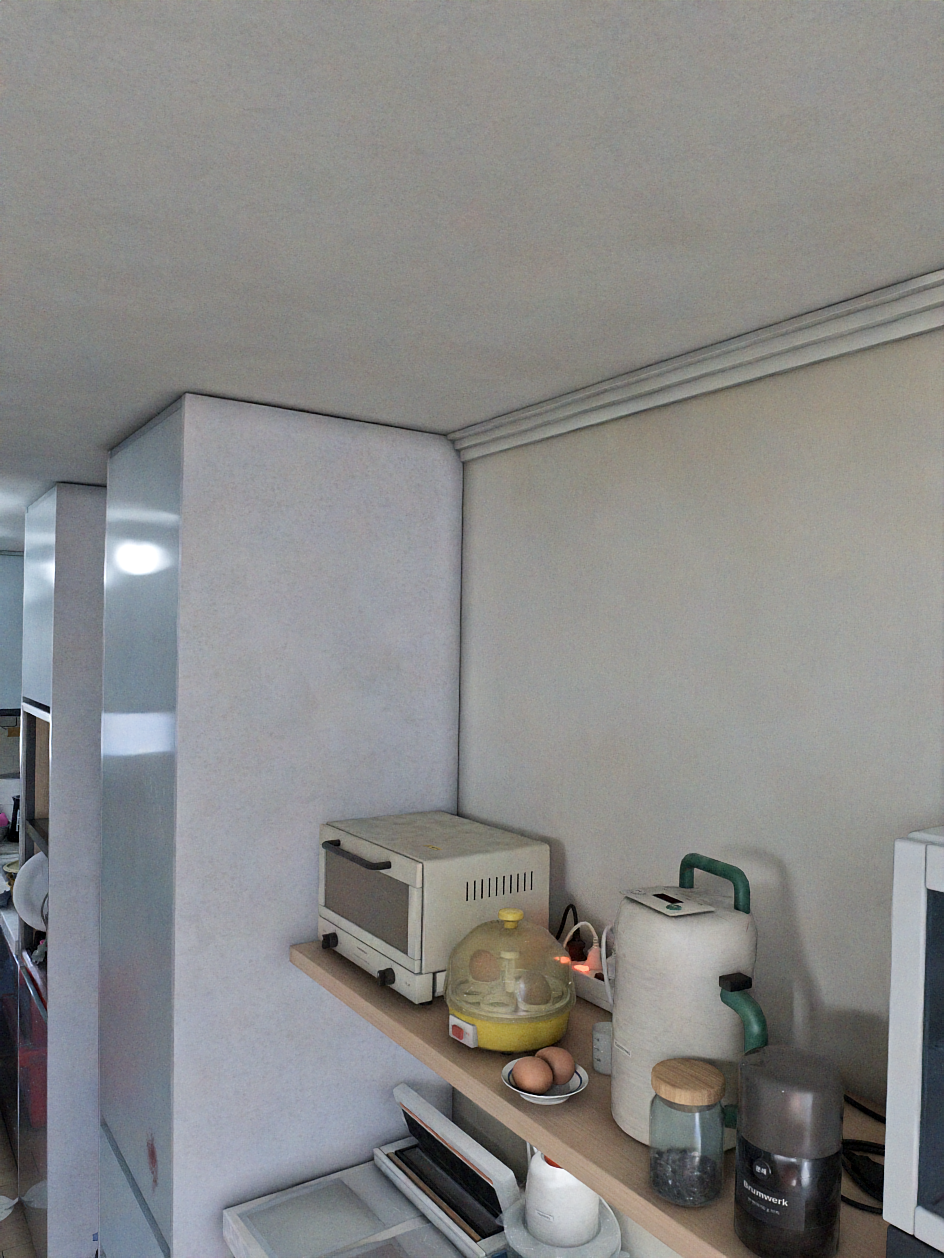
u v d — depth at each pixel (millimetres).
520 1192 1521
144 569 1740
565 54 642
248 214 896
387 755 1762
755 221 891
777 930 1206
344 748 1710
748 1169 801
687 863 1084
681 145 758
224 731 1580
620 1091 1007
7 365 1404
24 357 1363
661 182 820
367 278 1053
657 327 1199
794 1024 1180
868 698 1104
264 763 1621
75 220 910
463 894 1382
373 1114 1745
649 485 1422
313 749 1675
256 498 1612
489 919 1409
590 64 652
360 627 1729
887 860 1078
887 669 1084
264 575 1621
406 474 1785
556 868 1593
